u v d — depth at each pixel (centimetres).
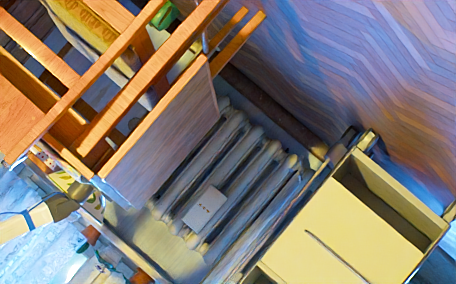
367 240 368.0
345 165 388.7
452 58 251.9
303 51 357.5
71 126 283.7
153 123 278.4
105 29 276.3
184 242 466.9
